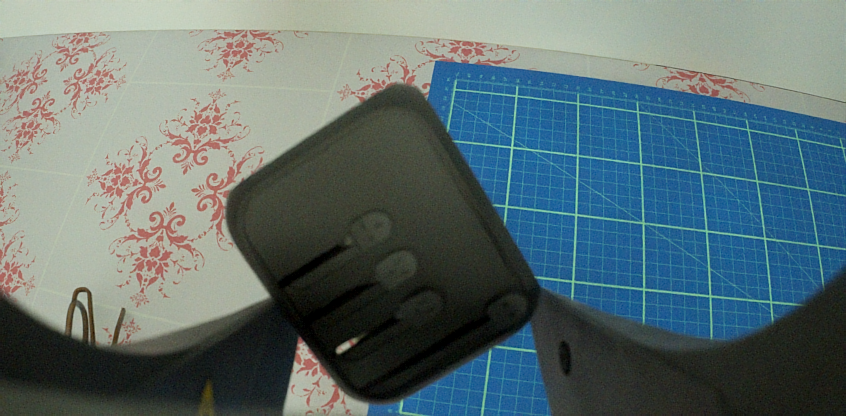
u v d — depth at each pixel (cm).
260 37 45.4
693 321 32.2
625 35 39.8
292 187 11.4
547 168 37.7
